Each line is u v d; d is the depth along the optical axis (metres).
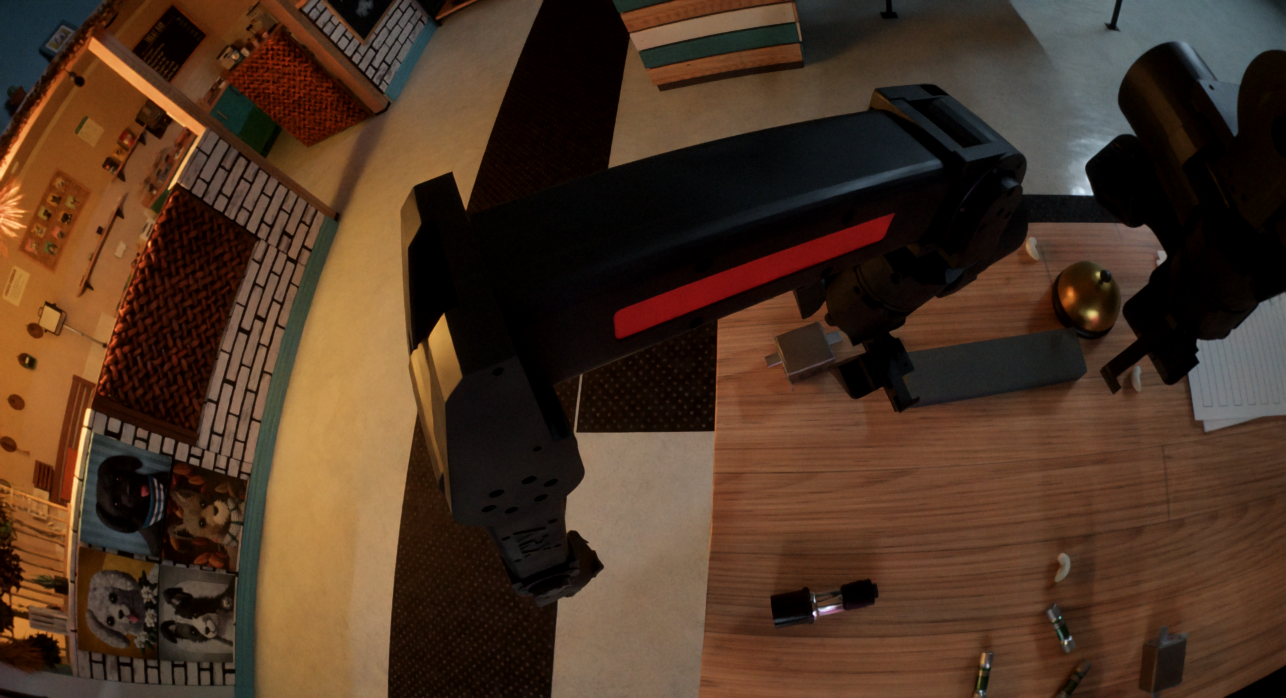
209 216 1.882
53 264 2.130
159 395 1.636
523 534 0.285
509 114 2.437
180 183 1.686
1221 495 0.286
